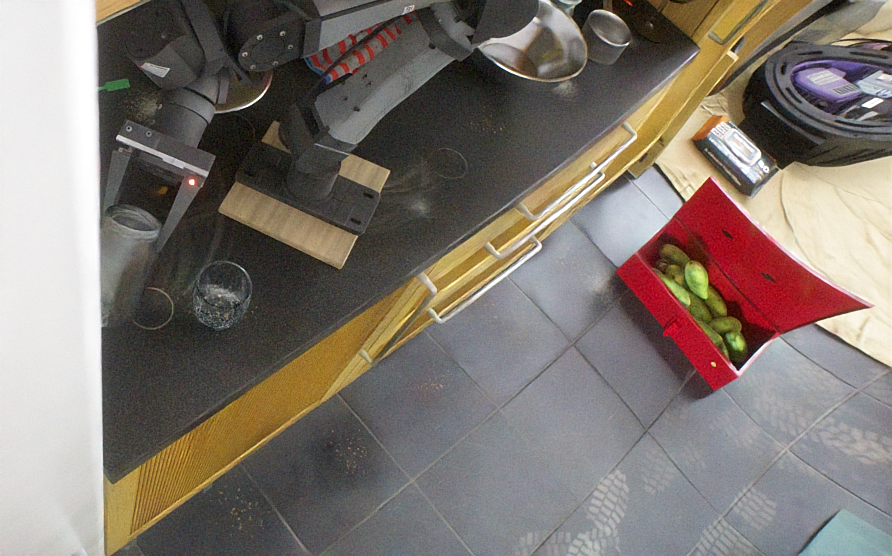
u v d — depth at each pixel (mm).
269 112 1127
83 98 155
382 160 1084
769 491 1711
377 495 1729
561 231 2104
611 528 1676
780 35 2496
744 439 1778
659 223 2125
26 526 426
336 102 887
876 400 1846
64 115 153
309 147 902
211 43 721
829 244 2086
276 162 1040
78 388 293
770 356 1901
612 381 1872
